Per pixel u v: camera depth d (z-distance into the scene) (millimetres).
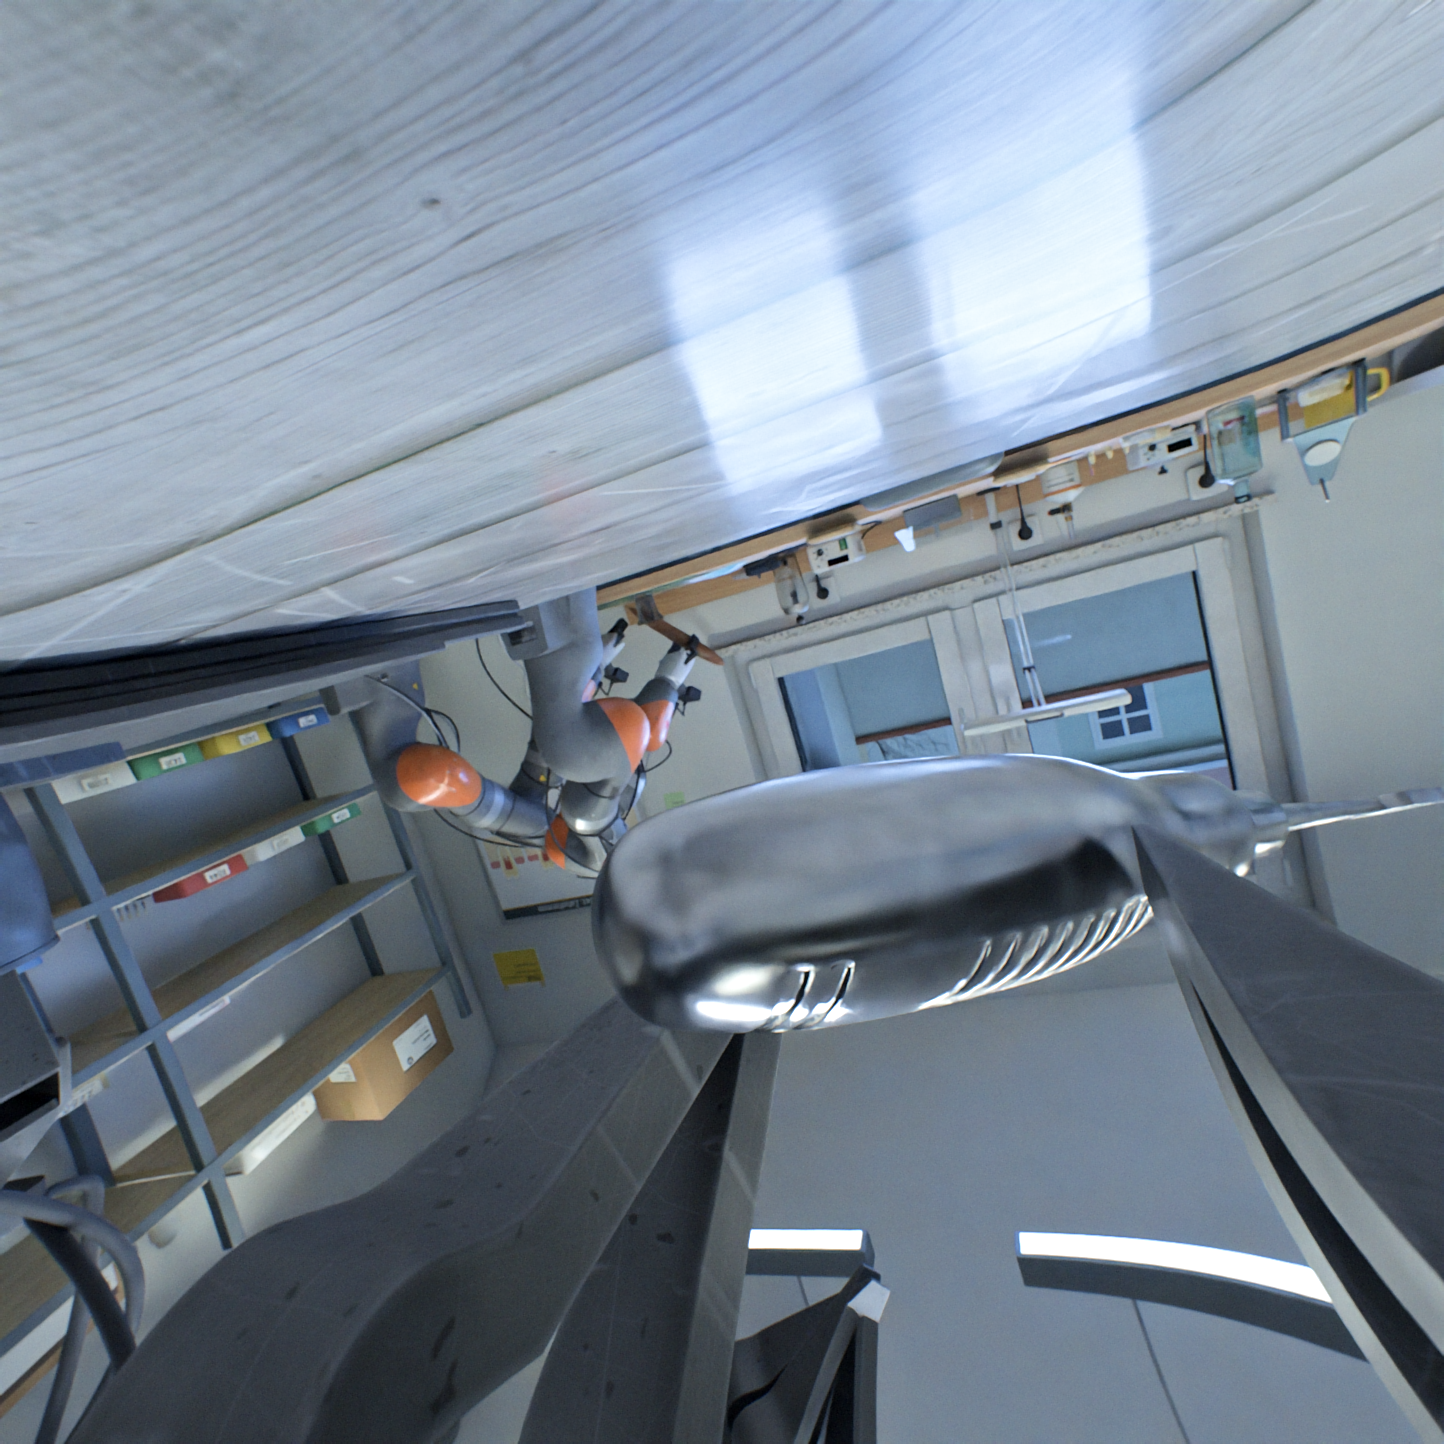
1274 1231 1959
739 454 265
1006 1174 2229
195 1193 2145
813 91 79
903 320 166
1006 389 301
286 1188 2355
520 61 65
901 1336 2029
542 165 77
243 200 72
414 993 2473
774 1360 317
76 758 357
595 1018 90
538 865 3012
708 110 77
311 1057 2240
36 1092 408
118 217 72
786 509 521
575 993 3113
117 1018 1949
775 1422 301
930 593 2316
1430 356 1915
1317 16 114
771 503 454
